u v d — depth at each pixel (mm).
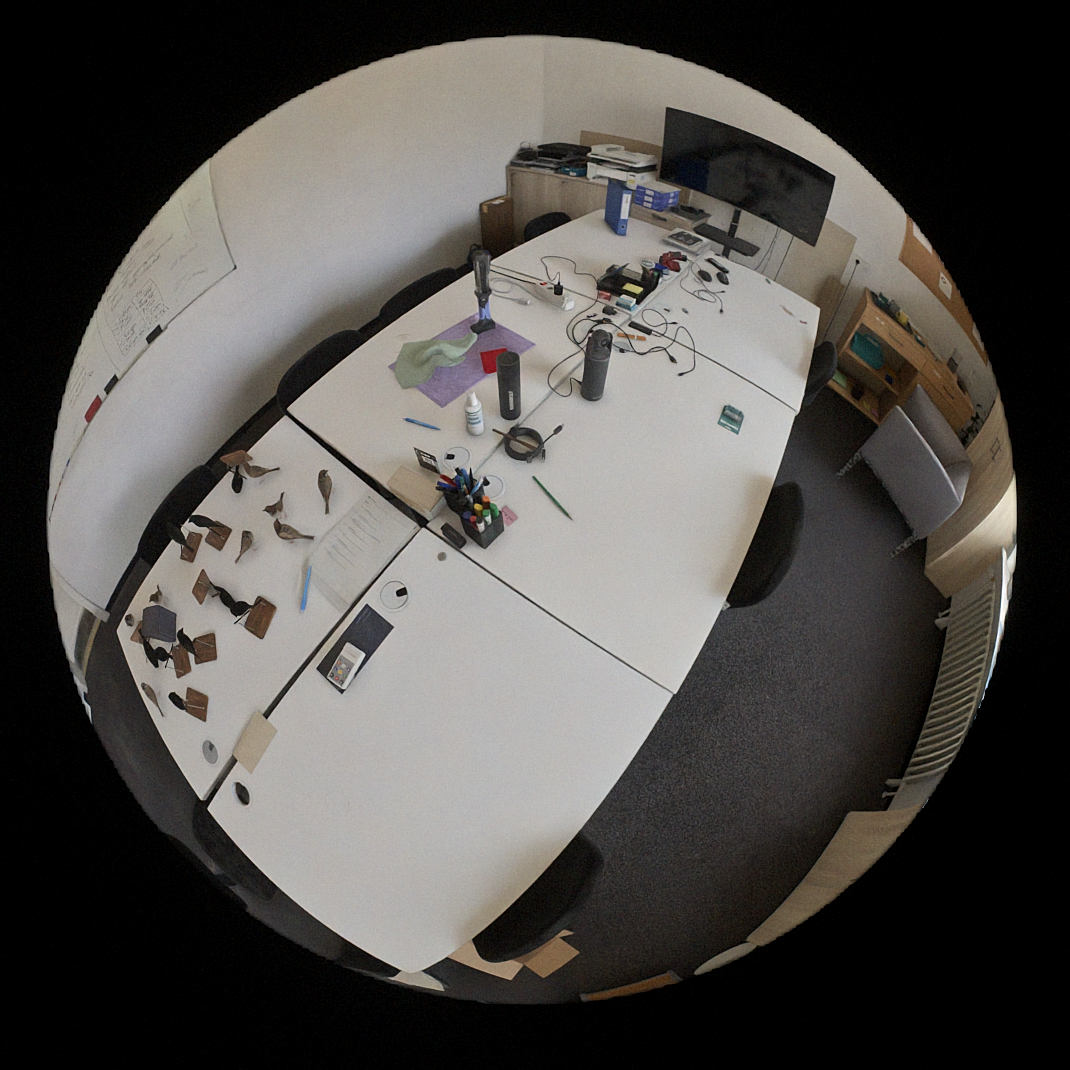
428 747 852
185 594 1004
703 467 1218
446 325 1516
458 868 703
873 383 2352
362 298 2443
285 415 1343
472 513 1054
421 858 710
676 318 1584
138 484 1615
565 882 671
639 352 1460
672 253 1742
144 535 1010
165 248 948
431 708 897
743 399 1369
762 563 1059
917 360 1633
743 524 1126
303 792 765
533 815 778
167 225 825
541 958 845
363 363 1420
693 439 1269
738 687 1570
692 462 1226
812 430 2275
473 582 1048
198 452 1975
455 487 1082
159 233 808
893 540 1896
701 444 1260
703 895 1092
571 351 1433
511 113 2029
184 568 1047
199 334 1552
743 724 1489
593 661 955
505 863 715
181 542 1010
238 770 763
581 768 833
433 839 739
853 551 1867
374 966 670
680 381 1396
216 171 832
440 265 2818
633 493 1170
